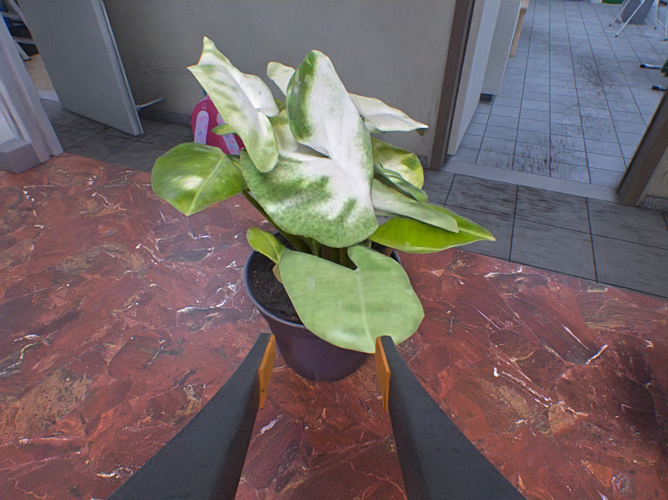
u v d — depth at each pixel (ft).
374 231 0.641
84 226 1.684
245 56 7.846
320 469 0.948
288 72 0.818
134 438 1.007
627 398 1.078
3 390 1.111
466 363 1.165
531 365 1.158
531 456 0.967
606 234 6.154
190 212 0.615
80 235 1.638
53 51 9.016
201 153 0.711
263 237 0.815
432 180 7.410
